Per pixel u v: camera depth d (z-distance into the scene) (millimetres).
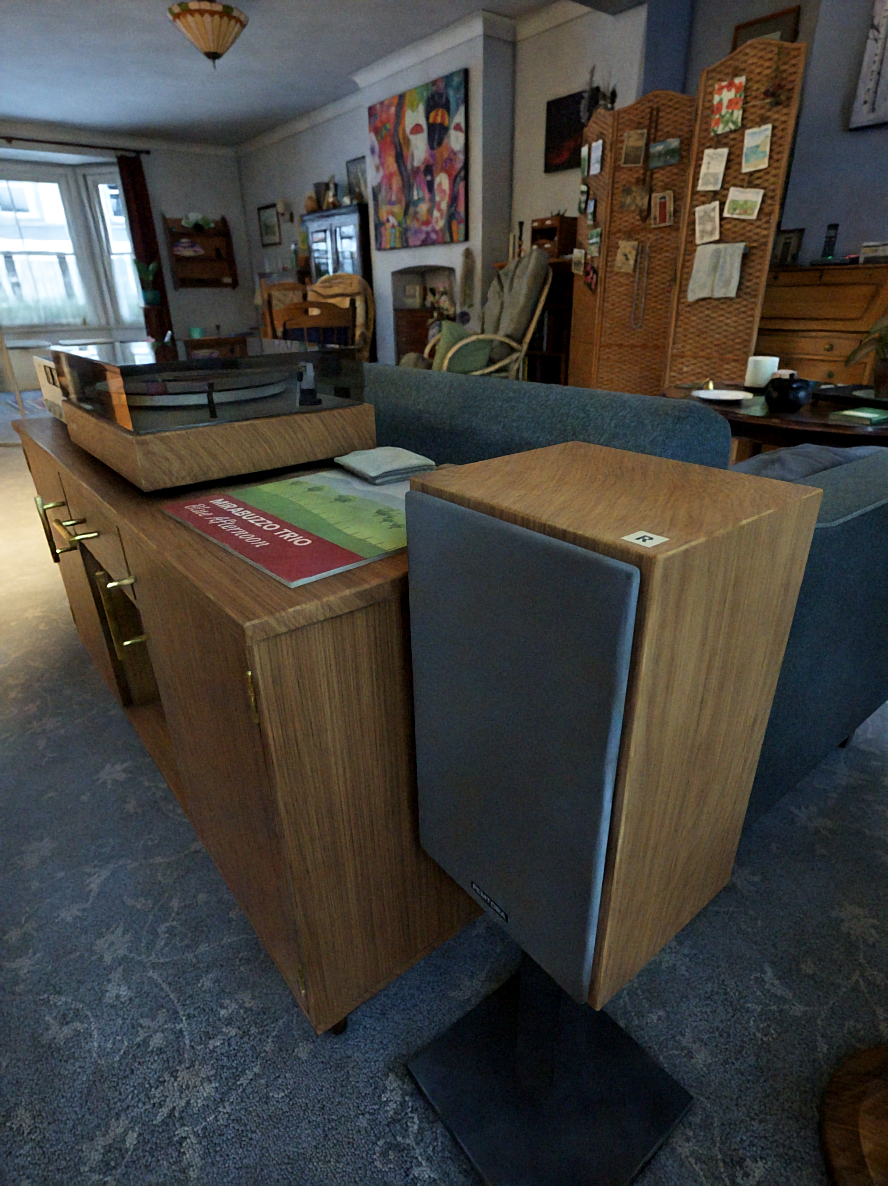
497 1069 837
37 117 6342
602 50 3983
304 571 588
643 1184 741
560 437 863
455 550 477
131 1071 860
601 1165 743
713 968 973
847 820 1237
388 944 778
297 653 556
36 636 1982
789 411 1704
